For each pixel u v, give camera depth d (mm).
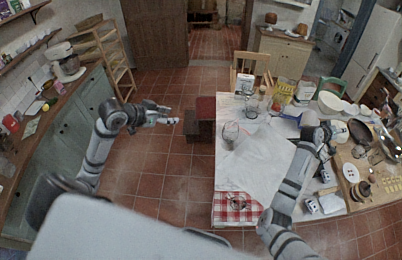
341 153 727
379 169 648
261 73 2523
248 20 2147
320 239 1160
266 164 728
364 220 1187
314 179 672
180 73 2743
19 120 860
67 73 1107
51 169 930
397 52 1375
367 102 2042
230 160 743
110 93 1748
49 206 155
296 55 2176
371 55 1720
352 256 987
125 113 373
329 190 612
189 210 1397
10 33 620
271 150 774
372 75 1841
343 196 605
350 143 767
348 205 558
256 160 742
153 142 1852
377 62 1652
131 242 107
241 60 2753
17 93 843
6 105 744
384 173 628
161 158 1726
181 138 1887
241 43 2536
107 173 1597
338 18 3672
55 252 90
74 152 1211
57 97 968
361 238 1076
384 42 1381
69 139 1143
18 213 573
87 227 110
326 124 494
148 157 1731
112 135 391
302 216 573
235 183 676
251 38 2407
